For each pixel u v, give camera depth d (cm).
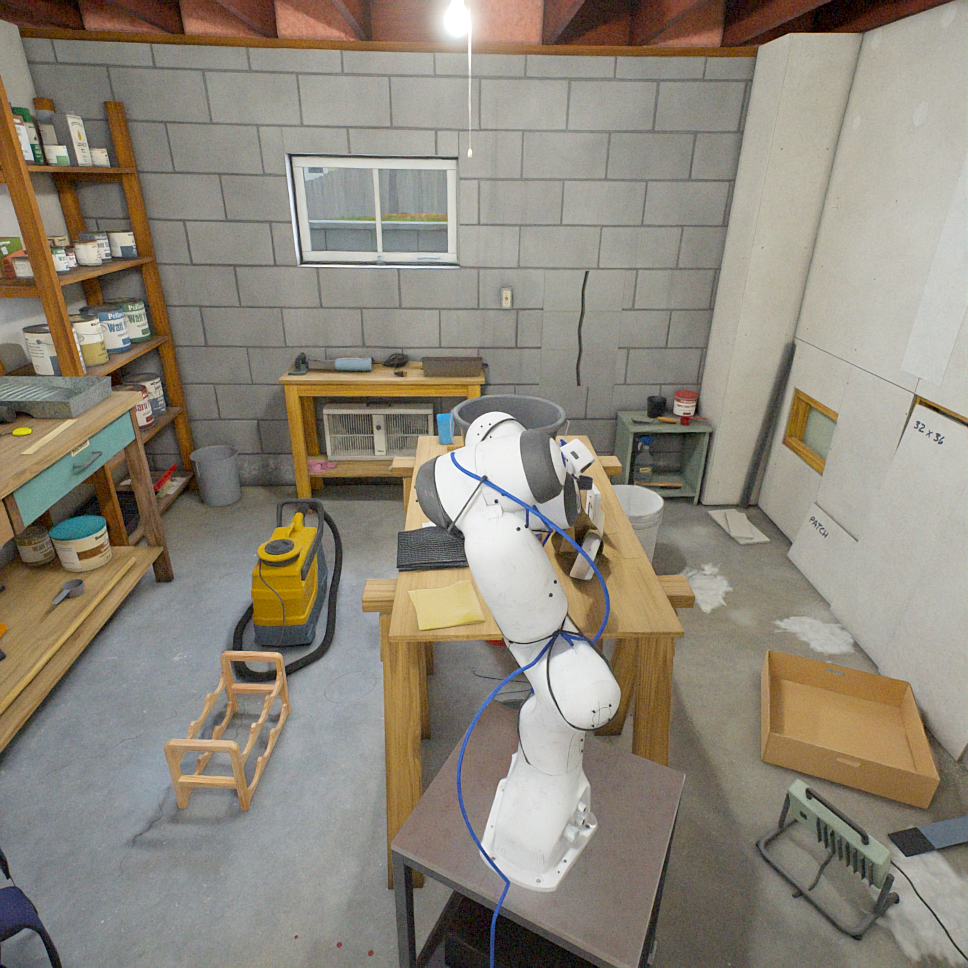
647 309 341.6
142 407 313.1
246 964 150.8
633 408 364.5
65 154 255.8
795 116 279.1
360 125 300.1
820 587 285.4
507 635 94.3
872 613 248.5
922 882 170.4
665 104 301.5
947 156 222.1
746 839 179.8
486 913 129.6
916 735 205.0
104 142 299.7
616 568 162.8
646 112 302.6
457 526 90.4
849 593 262.4
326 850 175.3
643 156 310.2
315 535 261.9
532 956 122.8
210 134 299.6
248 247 320.6
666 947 154.9
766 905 164.1
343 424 350.9
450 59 290.8
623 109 301.6
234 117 297.2
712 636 257.8
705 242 327.9
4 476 183.7
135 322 313.9
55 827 181.5
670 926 159.1
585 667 94.4
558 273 331.4
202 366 345.0
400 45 290.3
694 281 336.0
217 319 334.9
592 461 137.3
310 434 357.9
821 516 293.3
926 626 220.6
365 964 150.8
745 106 303.2
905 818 187.0
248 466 370.5
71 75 288.6
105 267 279.1
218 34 289.9
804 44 268.3
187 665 239.6
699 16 292.1
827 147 284.7
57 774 197.0
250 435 362.5
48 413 225.4
